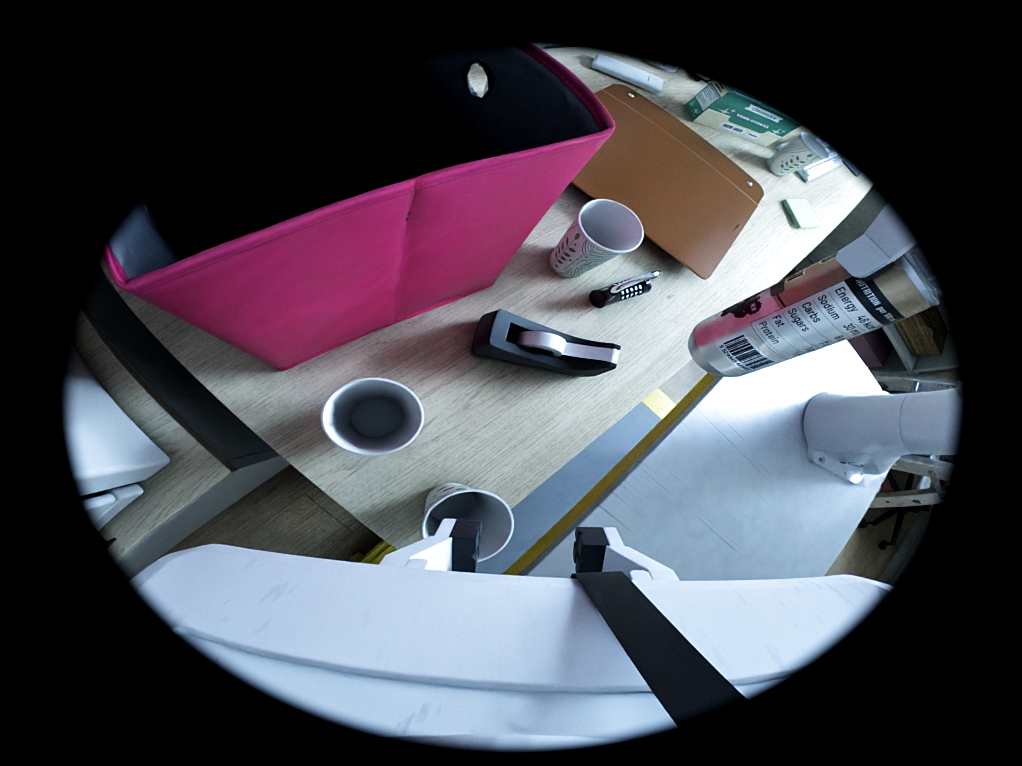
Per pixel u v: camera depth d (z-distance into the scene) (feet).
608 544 0.422
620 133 1.711
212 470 1.263
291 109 0.991
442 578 0.305
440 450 1.412
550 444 1.543
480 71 1.625
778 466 1.825
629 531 1.541
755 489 1.765
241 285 0.573
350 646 0.220
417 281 1.061
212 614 0.229
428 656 0.217
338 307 0.922
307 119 1.078
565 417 1.573
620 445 3.425
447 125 1.044
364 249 0.685
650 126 1.782
